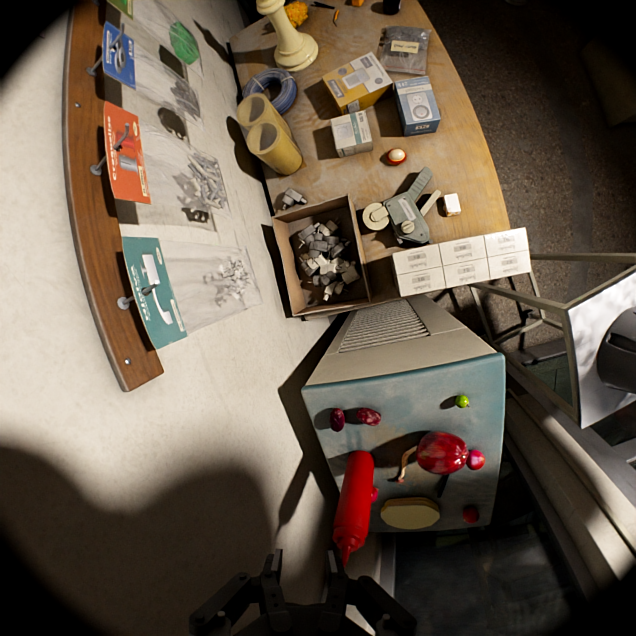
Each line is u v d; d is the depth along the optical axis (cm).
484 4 67.7
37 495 8.5
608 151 73.4
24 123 9.8
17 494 7.3
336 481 43.9
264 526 30.3
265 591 9.1
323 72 47.0
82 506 11.1
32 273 11.9
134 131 17.2
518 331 99.8
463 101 40.8
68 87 12.1
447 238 51.1
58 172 13.8
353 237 56.7
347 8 39.1
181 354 26.8
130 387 17.9
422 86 38.1
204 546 19.7
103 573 9.7
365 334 63.3
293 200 56.1
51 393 12.0
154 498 17.3
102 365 17.0
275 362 49.0
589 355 37.8
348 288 60.2
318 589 36.0
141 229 23.7
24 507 7.3
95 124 15.8
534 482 51.5
